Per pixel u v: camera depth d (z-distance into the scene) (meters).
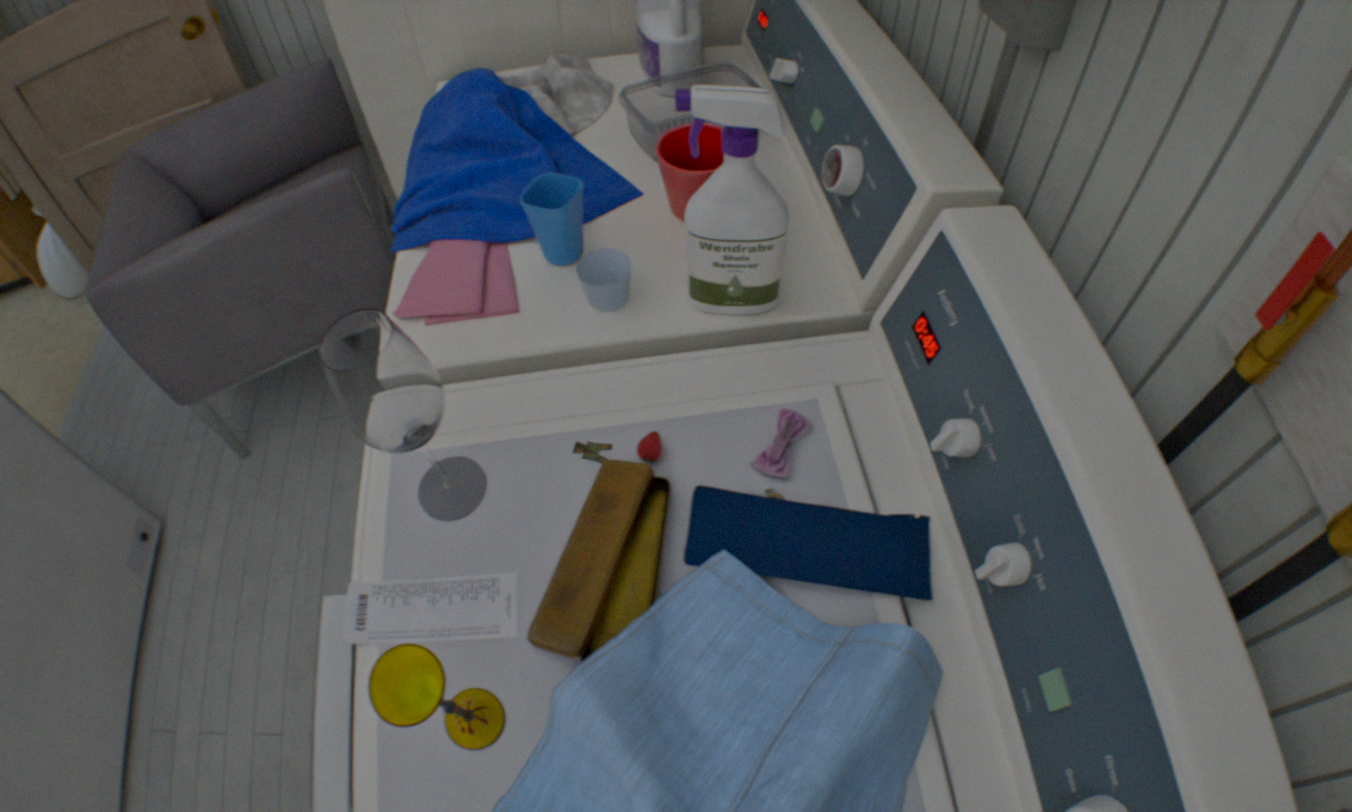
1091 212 0.596
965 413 0.565
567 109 1.009
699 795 0.444
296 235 1.315
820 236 0.829
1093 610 0.413
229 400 1.853
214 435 1.781
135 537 1.446
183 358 1.371
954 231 0.583
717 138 0.820
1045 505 0.467
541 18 1.070
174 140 1.489
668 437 0.652
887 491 0.629
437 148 0.958
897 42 0.956
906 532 0.577
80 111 1.538
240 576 1.531
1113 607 0.396
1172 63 0.437
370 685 0.384
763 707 0.493
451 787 0.473
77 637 1.162
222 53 1.570
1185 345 0.494
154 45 1.478
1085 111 0.569
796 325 0.761
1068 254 0.649
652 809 0.416
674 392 0.700
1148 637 0.368
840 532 0.573
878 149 0.700
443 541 0.595
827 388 0.680
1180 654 0.358
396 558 0.586
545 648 0.524
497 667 0.530
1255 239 0.396
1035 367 0.491
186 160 1.506
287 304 1.428
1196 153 0.438
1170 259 0.496
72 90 1.473
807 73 0.865
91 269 1.173
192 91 1.639
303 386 1.872
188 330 1.326
